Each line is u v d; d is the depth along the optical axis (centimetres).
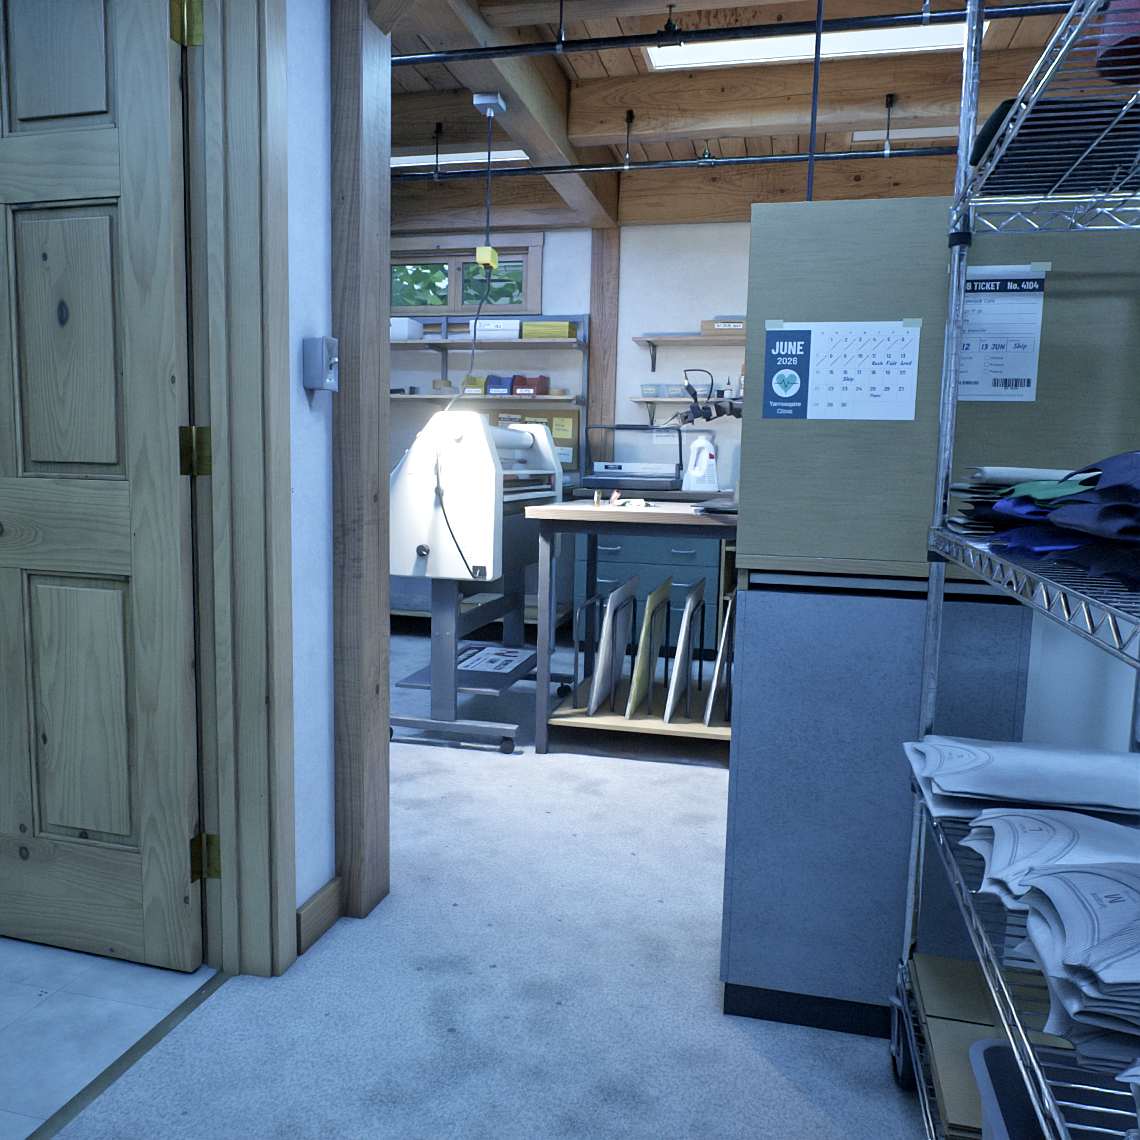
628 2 297.9
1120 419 149.7
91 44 169.5
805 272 158.4
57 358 178.8
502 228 565.5
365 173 193.5
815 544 162.9
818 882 169.9
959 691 160.5
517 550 353.6
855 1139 145.1
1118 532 71.0
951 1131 115.3
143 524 177.0
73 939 192.8
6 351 181.3
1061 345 150.5
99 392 177.1
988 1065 108.6
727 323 521.4
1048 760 134.5
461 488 323.4
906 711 162.9
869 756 165.3
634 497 495.2
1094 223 147.5
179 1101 150.0
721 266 543.0
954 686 160.6
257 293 170.5
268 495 175.4
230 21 165.9
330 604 203.1
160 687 180.0
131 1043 164.5
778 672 167.4
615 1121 148.0
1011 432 153.6
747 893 173.2
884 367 157.1
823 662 165.3
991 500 126.3
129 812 186.5
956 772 131.0
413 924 209.6
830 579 164.9
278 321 174.2
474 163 491.6
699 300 548.0
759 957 174.0
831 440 160.4
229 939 186.1
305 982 185.2
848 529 161.4
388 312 207.7
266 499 175.6
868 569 161.3
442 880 232.0
